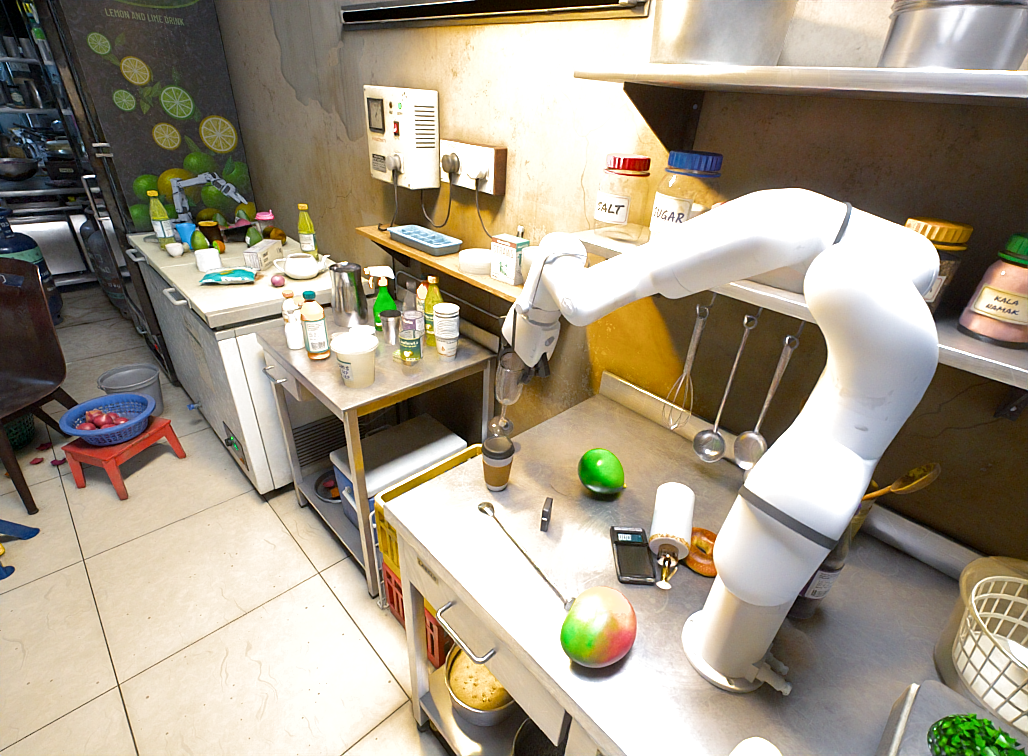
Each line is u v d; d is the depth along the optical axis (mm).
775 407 1050
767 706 680
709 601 700
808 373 980
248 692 1445
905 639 784
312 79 1972
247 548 1883
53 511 1972
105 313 3562
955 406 828
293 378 1537
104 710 1379
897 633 792
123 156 2211
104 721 1356
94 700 1399
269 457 1976
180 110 2282
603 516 971
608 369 1351
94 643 1536
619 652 679
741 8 687
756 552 512
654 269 598
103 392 2707
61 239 3644
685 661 728
